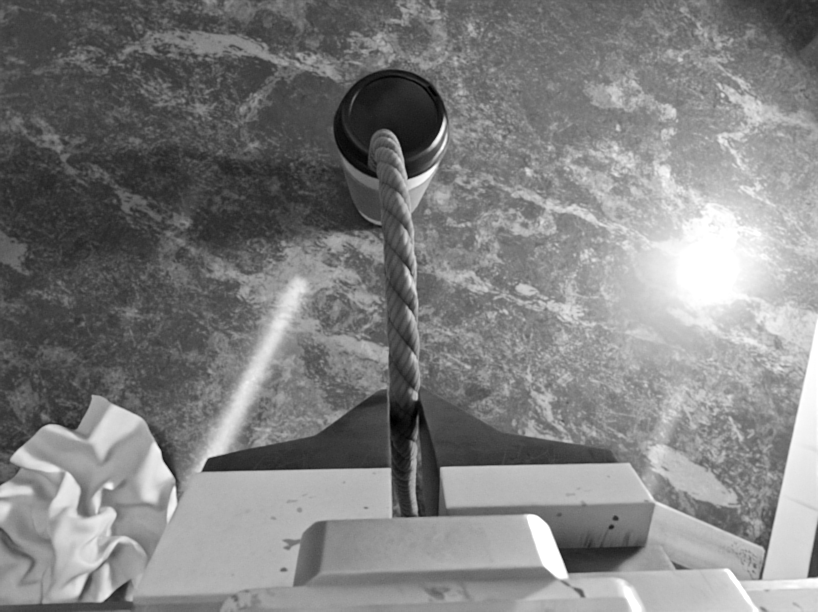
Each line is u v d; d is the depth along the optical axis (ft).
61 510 1.028
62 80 1.339
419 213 1.327
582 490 0.329
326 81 1.398
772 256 1.377
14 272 1.212
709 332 1.311
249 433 1.167
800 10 1.587
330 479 0.336
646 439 1.234
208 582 0.265
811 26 1.575
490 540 0.240
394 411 0.516
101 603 0.311
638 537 0.330
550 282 1.310
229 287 1.243
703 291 1.337
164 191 1.288
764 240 1.387
